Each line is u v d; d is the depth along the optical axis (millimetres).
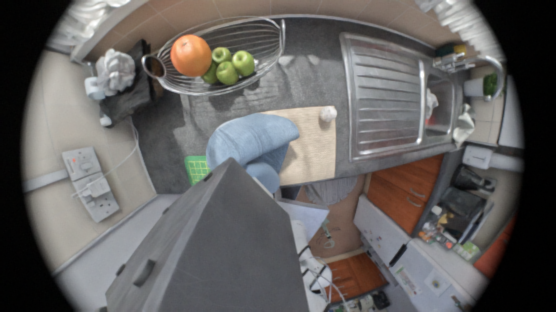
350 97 313
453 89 272
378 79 303
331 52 280
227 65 237
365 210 1268
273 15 243
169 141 351
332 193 1461
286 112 329
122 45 163
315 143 355
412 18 154
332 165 375
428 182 543
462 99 279
